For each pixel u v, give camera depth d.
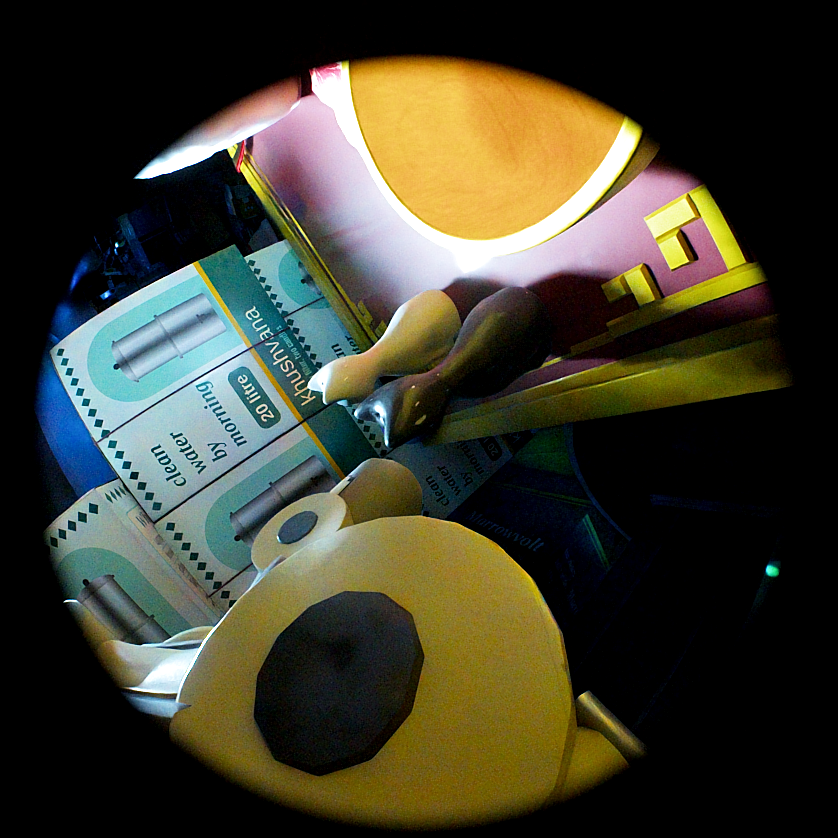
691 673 0.331
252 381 0.474
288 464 0.482
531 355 0.181
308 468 0.492
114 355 0.400
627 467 0.628
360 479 0.090
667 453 0.541
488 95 0.114
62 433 3.544
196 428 0.441
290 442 0.485
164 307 0.428
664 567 0.480
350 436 0.520
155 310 0.423
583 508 1.025
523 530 1.070
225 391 0.458
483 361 0.165
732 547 0.431
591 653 0.434
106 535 0.328
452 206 0.122
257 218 1.939
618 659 0.405
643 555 0.522
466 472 0.636
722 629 0.349
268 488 0.469
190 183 2.623
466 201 0.123
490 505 1.254
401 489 0.091
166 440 0.424
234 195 1.758
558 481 1.187
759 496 0.439
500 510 1.204
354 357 0.210
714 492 0.504
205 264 0.452
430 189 0.122
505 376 0.177
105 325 0.395
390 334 0.220
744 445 0.425
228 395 0.460
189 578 0.408
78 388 0.379
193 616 0.372
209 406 0.449
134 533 0.348
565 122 0.104
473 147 0.127
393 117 0.113
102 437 0.391
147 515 0.411
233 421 0.461
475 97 0.116
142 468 0.410
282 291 0.545
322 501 0.086
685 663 0.347
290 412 0.494
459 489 0.627
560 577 0.968
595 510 1.021
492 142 0.124
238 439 0.463
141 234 4.256
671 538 0.515
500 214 0.118
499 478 1.373
